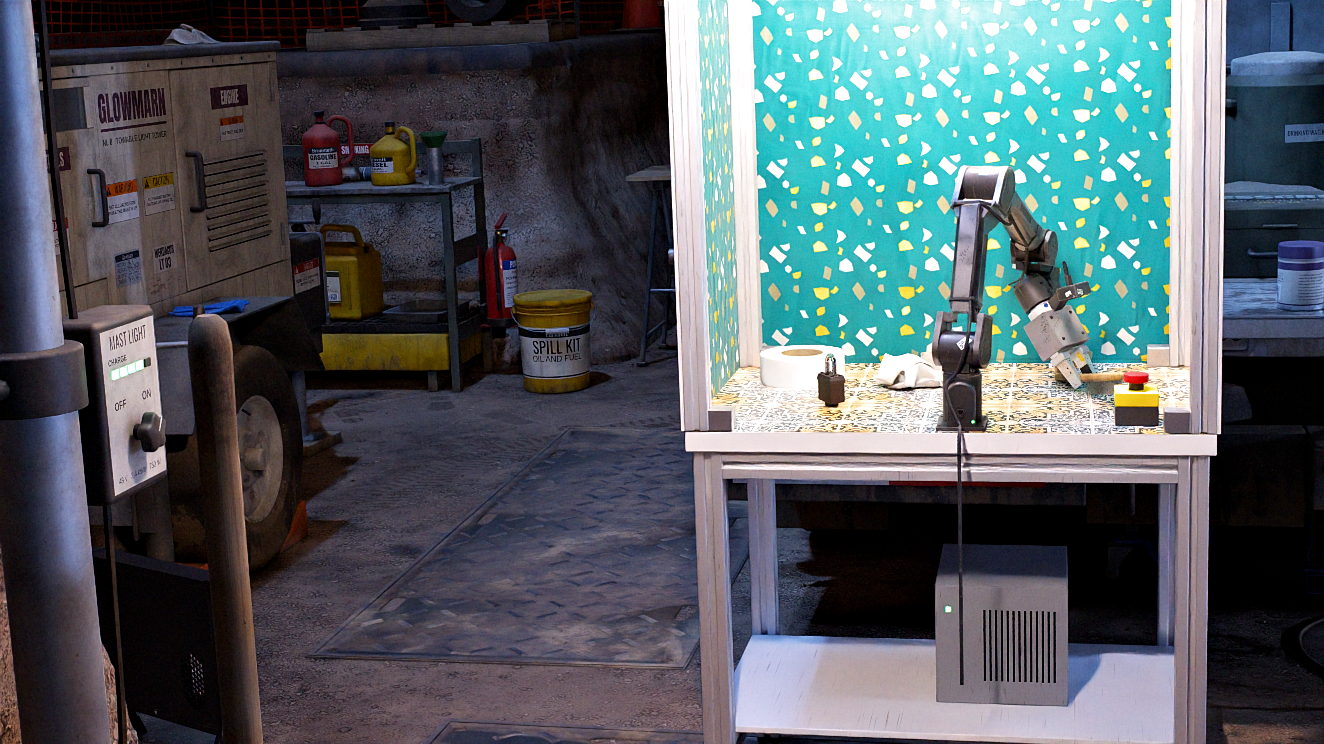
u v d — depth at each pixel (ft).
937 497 12.757
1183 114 11.183
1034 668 10.752
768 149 11.825
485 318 25.593
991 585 10.730
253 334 17.662
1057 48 11.357
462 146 25.434
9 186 5.817
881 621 14.786
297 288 19.328
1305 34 19.883
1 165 5.801
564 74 28.826
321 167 24.891
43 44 5.986
